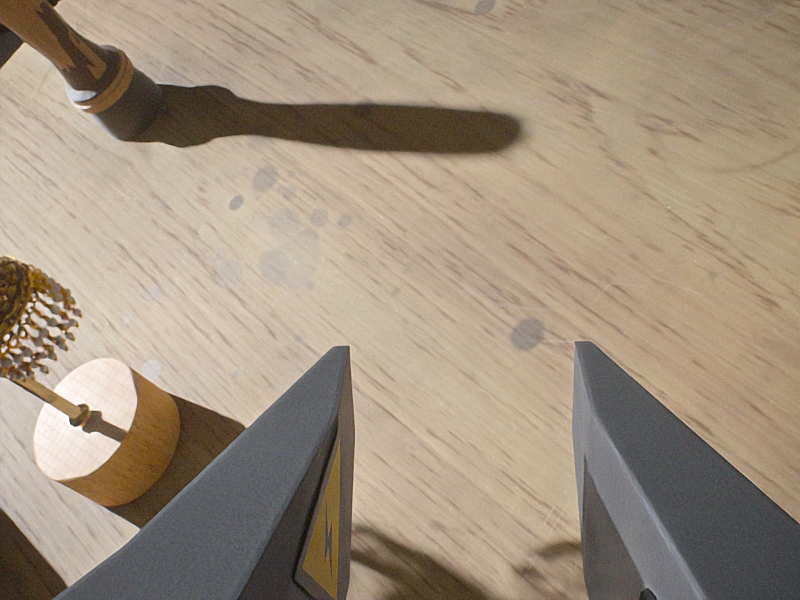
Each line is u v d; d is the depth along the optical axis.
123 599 0.085
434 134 0.506
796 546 0.089
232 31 0.604
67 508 0.509
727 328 0.403
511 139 0.485
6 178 0.638
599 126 0.467
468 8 0.531
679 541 0.090
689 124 0.448
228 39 0.602
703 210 0.428
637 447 0.103
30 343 0.569
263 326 0.503
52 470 0.484
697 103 0.450
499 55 0.509
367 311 0.480
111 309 0.552
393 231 0.493
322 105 0.547
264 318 0.505
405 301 0.473
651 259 0.429
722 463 0.100
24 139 0.647
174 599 0.085
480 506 0.417
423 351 0.458
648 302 0.422
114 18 0.658
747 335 0.399
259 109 0.567
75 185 0.607
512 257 0.459
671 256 0.426
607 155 0.459
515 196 0.471
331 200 0.518
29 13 0.548
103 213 0.587
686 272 0.420
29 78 0.671
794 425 0.378
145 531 0.093
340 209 0.513
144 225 0.568
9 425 0.550
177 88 0.604
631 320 0.422
